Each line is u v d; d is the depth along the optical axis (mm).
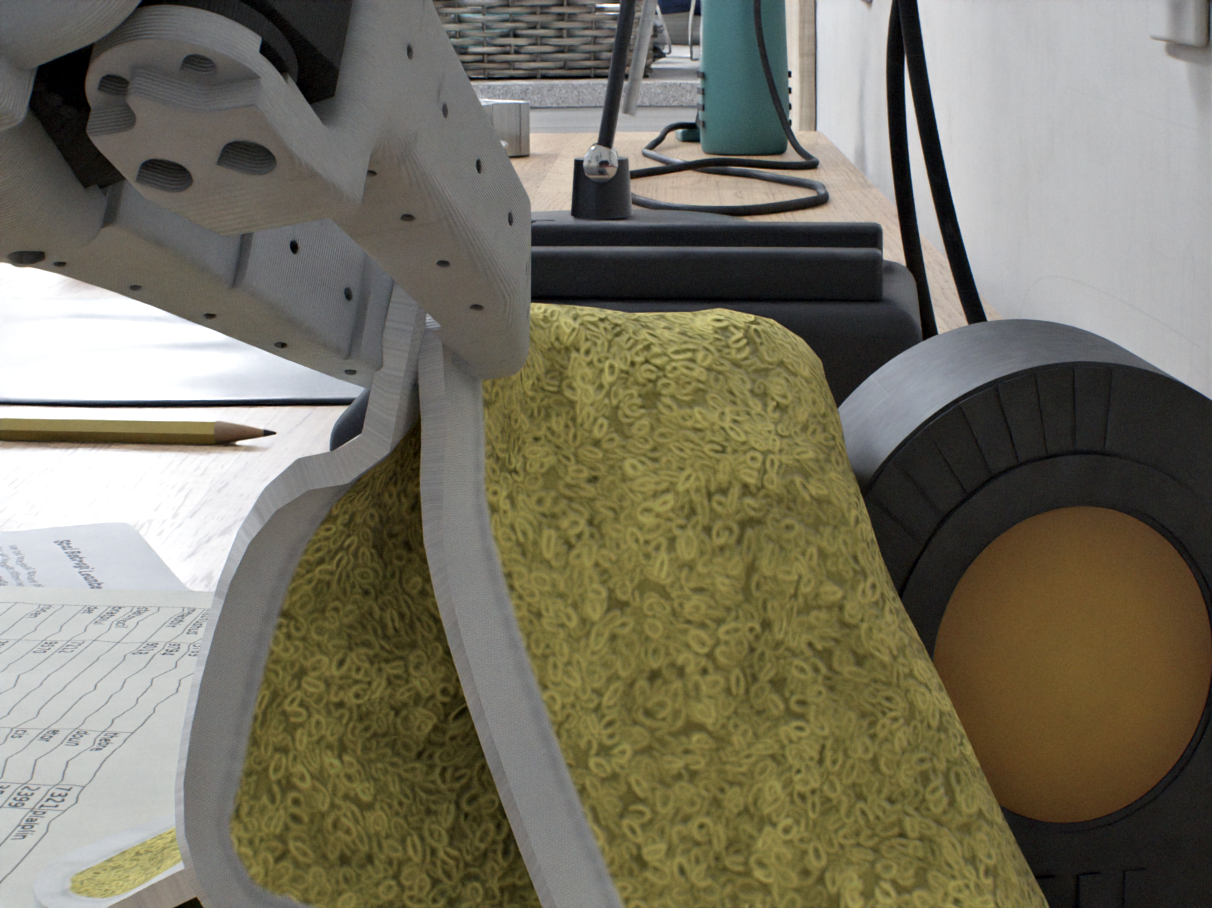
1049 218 1000
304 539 303
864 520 316
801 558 305
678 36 5215
